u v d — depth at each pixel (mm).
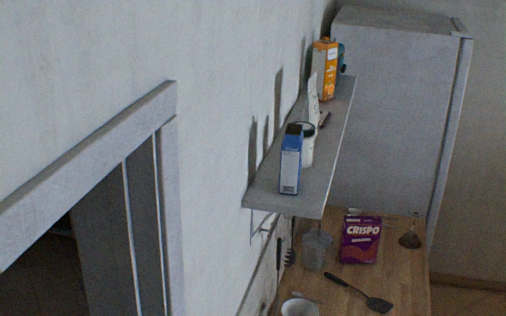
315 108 1514
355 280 2157
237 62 1061
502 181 3148
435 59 2294
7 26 381
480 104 2980
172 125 721
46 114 451
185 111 804
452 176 3217
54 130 467
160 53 679
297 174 1267
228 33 969
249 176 1326
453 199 3282
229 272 1253
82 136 518
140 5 600
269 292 1878
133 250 787
